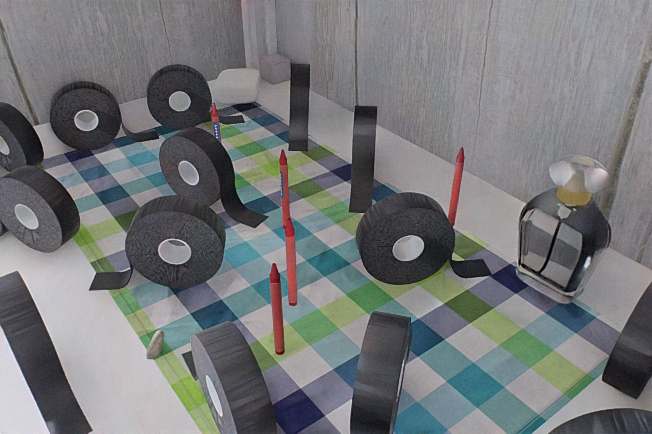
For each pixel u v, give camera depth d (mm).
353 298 515
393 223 488
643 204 531
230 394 340
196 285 525
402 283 528
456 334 478
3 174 699
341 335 478
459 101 670
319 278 537
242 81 861
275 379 440
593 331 480
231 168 607
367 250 501
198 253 505
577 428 319
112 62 836
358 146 630
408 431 402
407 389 432
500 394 428
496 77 616
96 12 791
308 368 449
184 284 524
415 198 495
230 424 353
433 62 682
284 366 451
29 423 408
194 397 427
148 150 746
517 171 637
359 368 353
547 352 461
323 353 462
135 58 854
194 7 873
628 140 521
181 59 899
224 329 371
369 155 632
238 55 957
